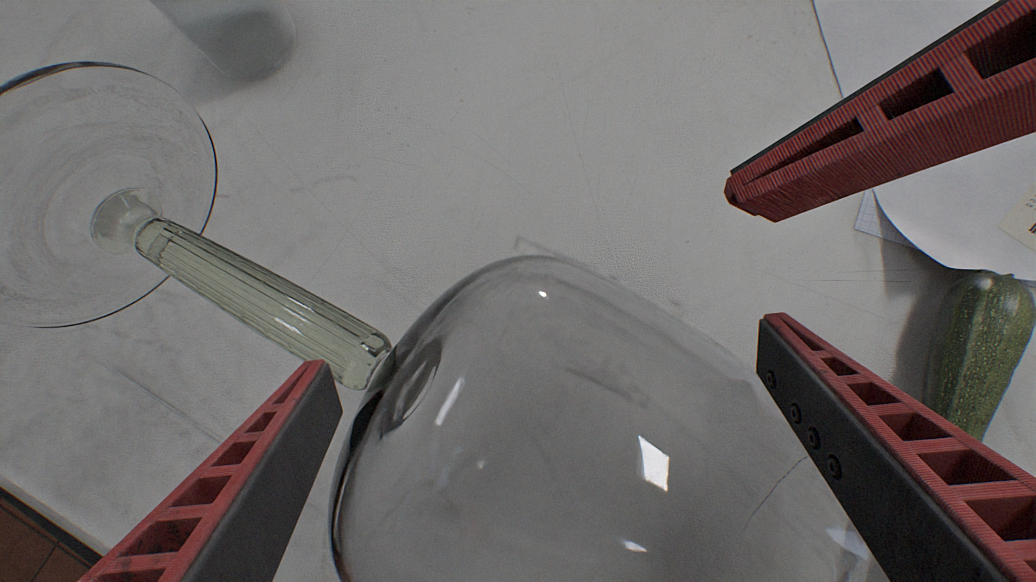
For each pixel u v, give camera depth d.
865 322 0.327
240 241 0.370
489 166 0.372
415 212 0.366
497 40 0.398
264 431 0.092
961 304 0.297
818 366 0.091
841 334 0.326
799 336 0.102
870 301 0.330
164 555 0.070
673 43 0.387
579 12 0.400
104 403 0.346
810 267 0.338
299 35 0.412
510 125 0.379
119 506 0.329
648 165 0.364
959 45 0.058
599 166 0.366
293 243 0.367
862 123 0.064
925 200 0.342
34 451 0.341
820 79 0.372
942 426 0.074
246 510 0.080
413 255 0.358
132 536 0.073
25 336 0.362
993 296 0.289
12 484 0.337
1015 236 0.331
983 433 0.282
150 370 0.350
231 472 0.083
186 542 0.071
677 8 0.395
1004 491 0.064
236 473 0.083
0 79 0.420
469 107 0.385
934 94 0.065
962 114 0.059
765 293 0.336
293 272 0.361
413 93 0.391
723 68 0.379
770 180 0.071
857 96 0.065
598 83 0.383
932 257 0.309
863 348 0.323
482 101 0.386
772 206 0.076
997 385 0.282
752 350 0.327
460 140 0.379
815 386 0.089
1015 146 0.348
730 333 0.331
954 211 0.339
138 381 0.349
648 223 0.353
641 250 0.348
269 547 0.085
